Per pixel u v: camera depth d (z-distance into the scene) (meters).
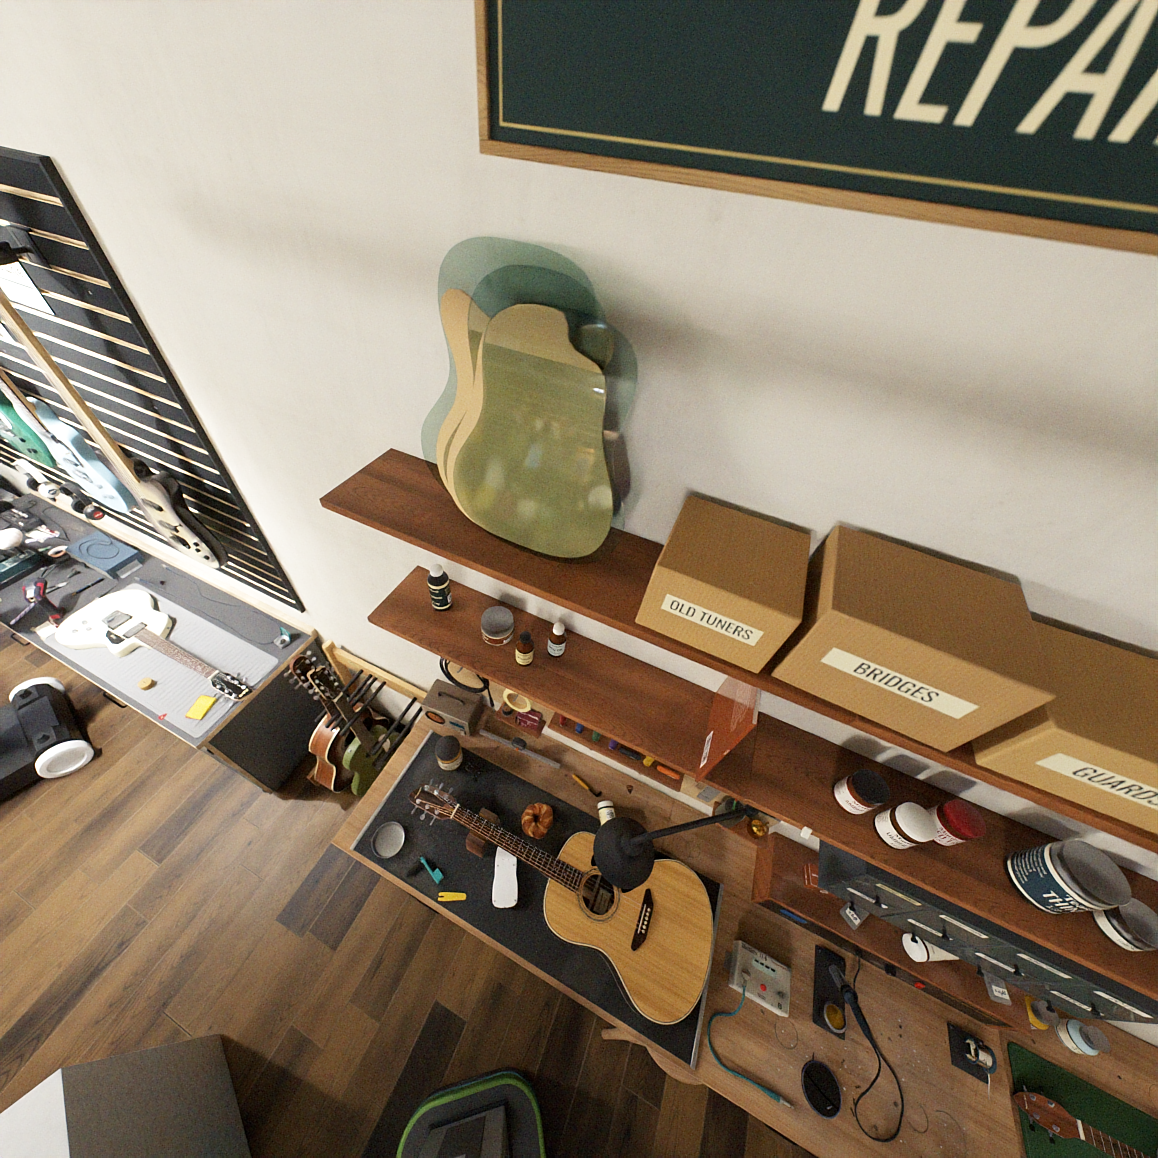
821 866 1.224
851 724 0.643
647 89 0.455
